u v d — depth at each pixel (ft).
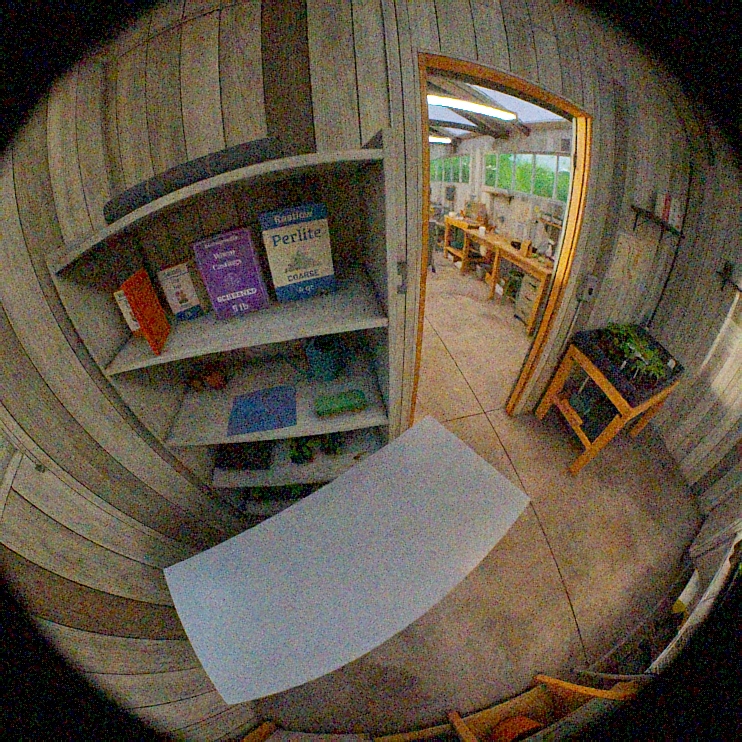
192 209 2.007
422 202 2.439
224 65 1.005
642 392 2.960
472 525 1.067
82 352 1.379
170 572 0.806
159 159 1.499
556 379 4.769
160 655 0.767
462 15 0.744
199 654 0.479
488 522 1.064
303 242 1.832
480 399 6.260
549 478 4.335
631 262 3.153
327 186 2.198
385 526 1.113
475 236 10.341
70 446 1.077
